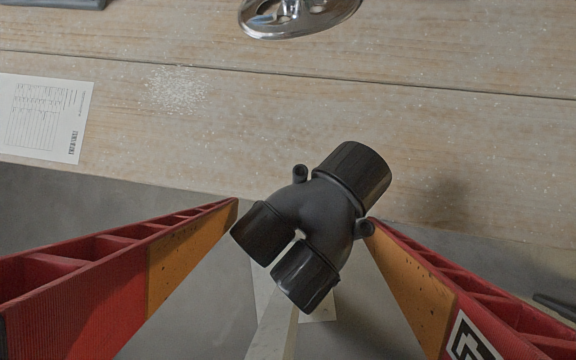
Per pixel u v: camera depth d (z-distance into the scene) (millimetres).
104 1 332
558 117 257
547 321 51
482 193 261
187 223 84
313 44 296
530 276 1040
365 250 1128
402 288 85
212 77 308
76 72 333
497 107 265
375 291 1109
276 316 730
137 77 321
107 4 335
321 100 289
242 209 1213
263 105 297
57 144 328
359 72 286
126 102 320
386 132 277
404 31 284
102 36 332
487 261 1064
